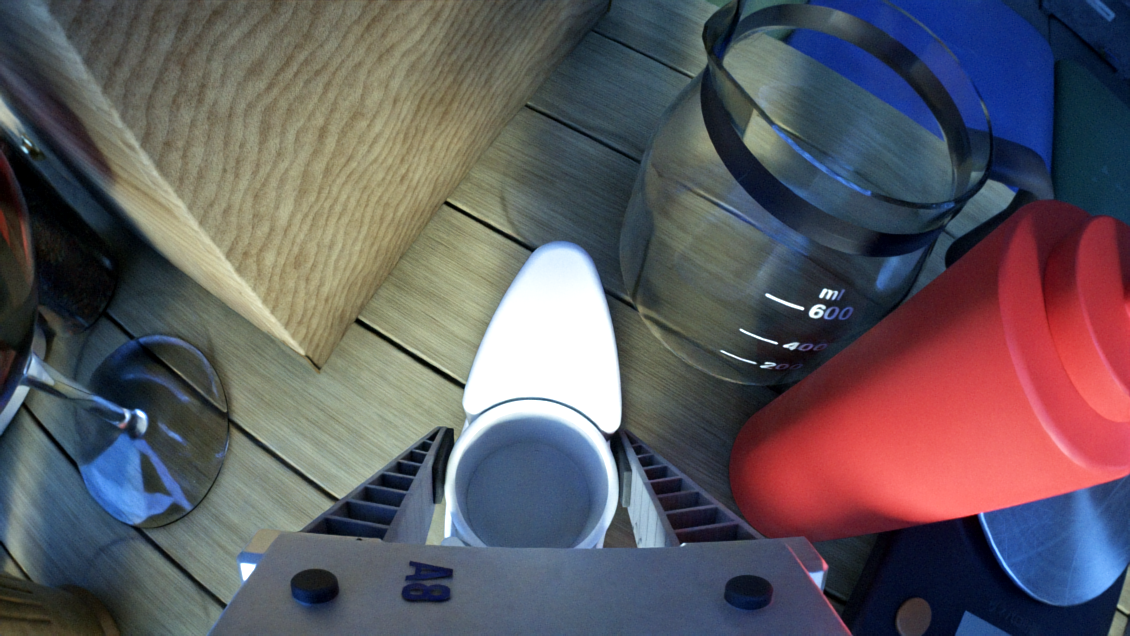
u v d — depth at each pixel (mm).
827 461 161
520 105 279
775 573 82
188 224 135
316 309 212
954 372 106
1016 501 110
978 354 98
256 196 148
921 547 213
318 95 148
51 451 219
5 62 112
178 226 146
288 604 71
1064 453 85
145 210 160
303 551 84
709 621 72
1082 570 204
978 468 107
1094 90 614
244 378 237
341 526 122
